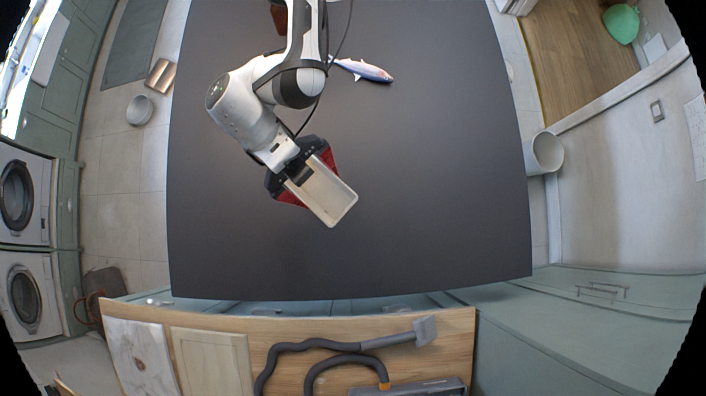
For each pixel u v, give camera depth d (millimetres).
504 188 1062
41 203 1446
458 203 1056
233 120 553
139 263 1889
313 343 953
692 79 464
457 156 1075
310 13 522
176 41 2087
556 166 1707
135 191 1949
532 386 581
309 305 1309
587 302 795
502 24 2100
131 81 2048
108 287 1668
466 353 974
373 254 1037
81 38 1724
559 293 1003
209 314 999
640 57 2046
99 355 1404
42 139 1454
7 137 963
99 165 1973
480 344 956
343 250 1039
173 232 1045
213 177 1067
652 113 871
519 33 2093
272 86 540
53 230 1534
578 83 2049
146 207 1936
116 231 1915
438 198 1058
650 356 294
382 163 1072
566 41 2098
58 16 1265
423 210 1053
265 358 974
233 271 1030
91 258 1887
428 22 1139
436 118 1091
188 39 1137
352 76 1109
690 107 555
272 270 1031
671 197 786
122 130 2004
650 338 365
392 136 1083
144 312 987
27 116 1214
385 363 973
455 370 966
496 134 1085
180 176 1068
